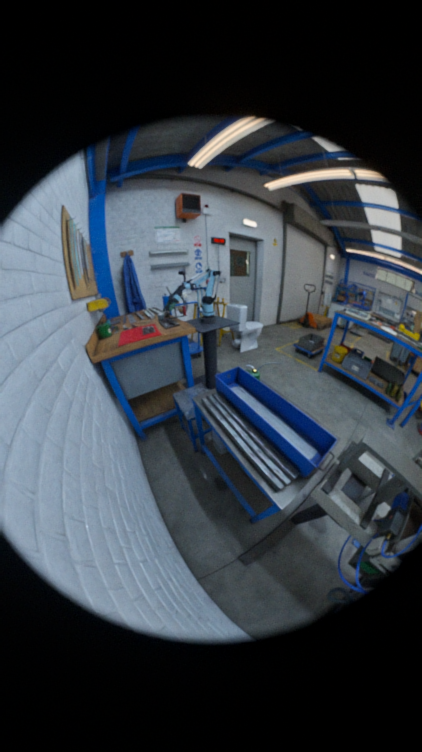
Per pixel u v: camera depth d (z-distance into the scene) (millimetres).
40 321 285
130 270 1743
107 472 469
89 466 364
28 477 118
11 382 148
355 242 2912
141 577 197
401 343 949
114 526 297
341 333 3745
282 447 538
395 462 207
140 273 1955
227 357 2546
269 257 2942
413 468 164
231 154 915
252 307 3764
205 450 1087
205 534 716
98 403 695
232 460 1014
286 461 511
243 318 2232
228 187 1564
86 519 209
